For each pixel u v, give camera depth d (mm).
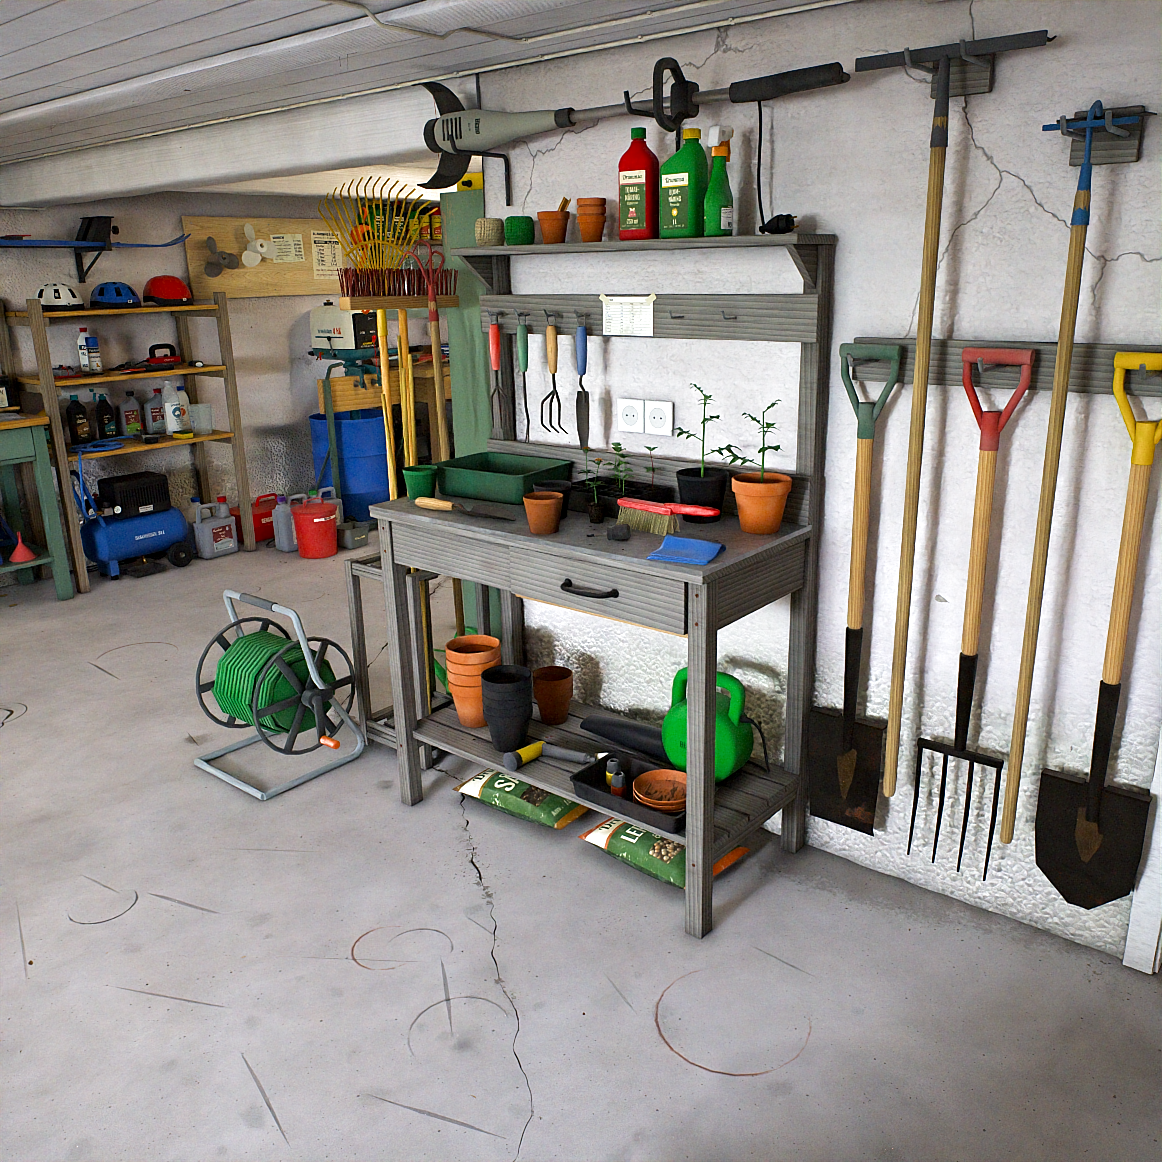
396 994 2073
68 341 4950
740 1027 1962
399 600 2635
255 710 2804
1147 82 1731
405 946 2221
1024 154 1879
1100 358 1856
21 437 4402
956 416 2077
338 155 3073
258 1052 1925
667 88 2314
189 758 3109
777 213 2217
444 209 3064
